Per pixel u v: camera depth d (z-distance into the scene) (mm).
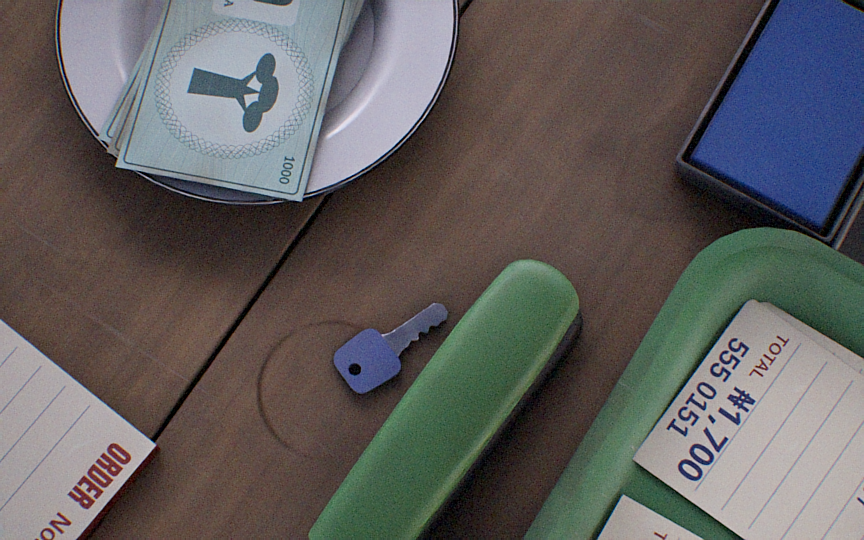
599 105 757
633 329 729
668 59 763
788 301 728
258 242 739
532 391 714
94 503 700
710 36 766
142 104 736
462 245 739
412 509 659
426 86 740
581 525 699
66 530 697
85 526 697
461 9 771
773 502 704
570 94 758
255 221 741
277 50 747
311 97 739
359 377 720
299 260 737
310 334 728
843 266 714
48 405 711
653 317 731
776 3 766
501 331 668
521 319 669
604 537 700
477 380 663
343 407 720
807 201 731
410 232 740
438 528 706
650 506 706
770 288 728
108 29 749
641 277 736
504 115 755
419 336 728
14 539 695
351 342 724
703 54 764
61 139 751
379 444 664
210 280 734
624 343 728
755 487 706
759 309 727
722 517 703
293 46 747
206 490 710
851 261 715
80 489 701
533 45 764
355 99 747
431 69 742
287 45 747
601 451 694
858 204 741
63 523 697
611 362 726
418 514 659
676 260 738
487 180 747
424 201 744
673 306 709
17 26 765
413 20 751
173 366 724
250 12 752
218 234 739
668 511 705
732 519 702
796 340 723
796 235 718
